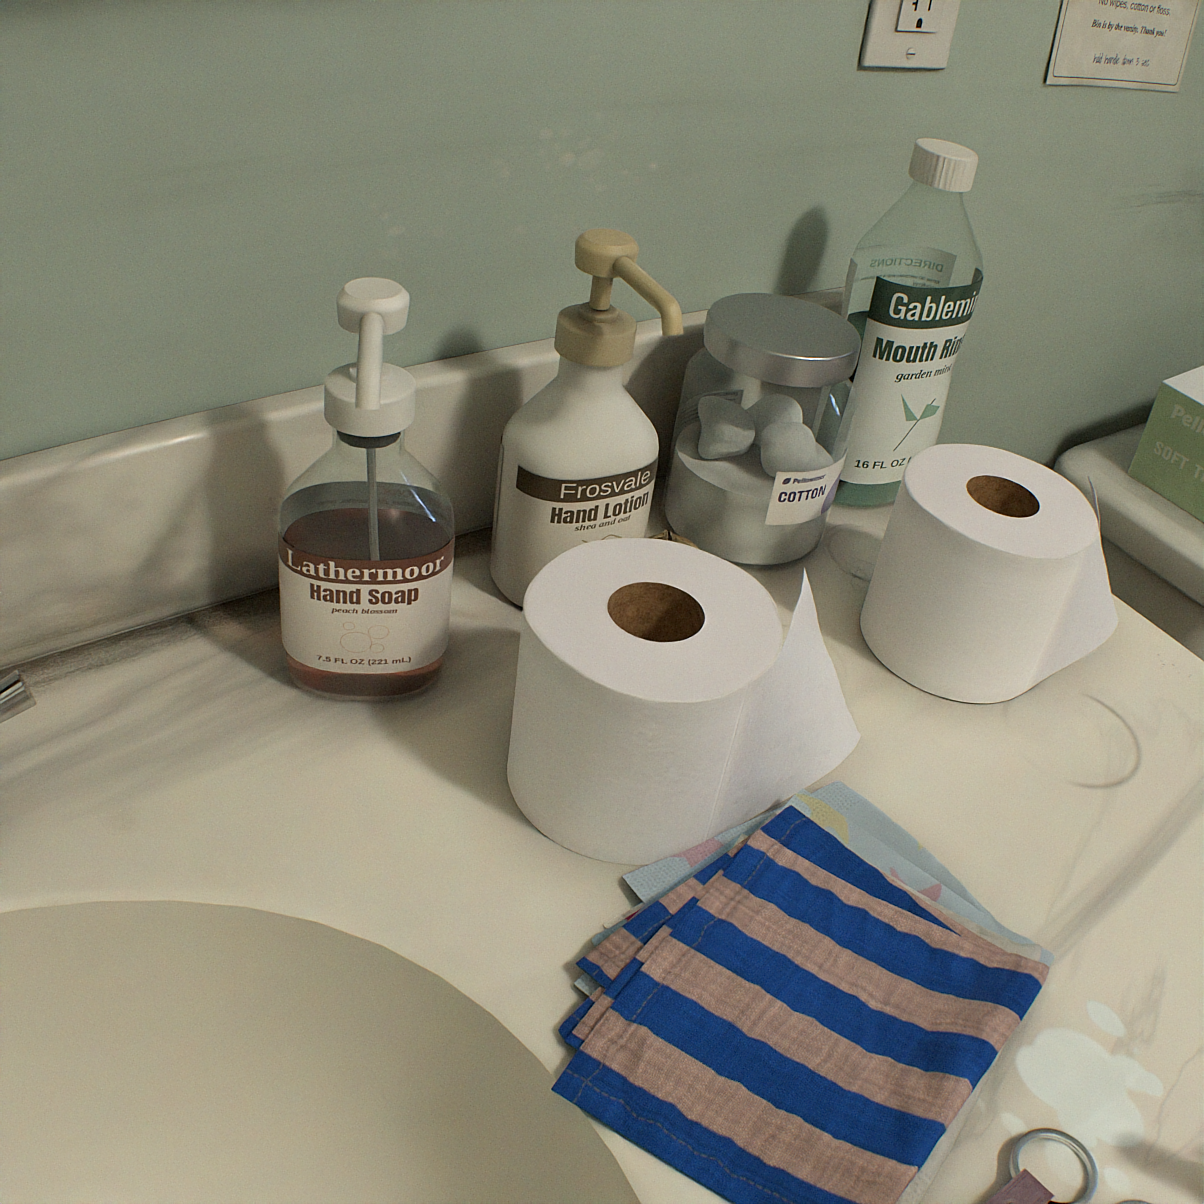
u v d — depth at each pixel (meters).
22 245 0.420
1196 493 0.857
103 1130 0.445
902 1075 0.361
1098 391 0.958
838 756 0.503
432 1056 0.422
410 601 0.475
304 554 0.458
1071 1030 0.404
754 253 0.643
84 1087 0.442
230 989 0.438
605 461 0.520
